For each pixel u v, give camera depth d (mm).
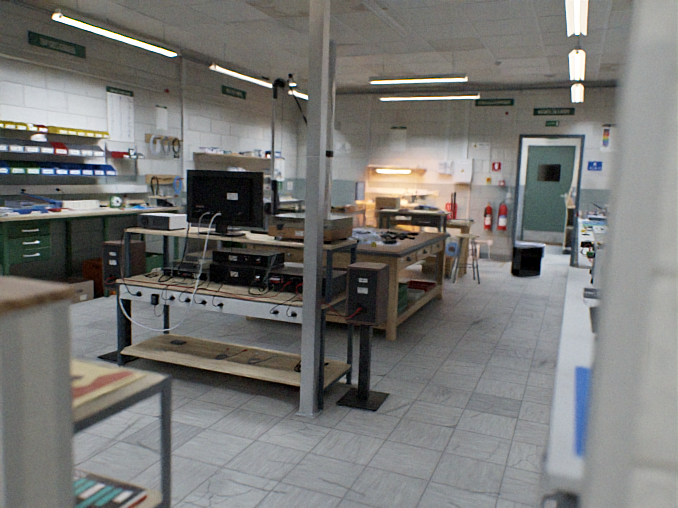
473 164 9800
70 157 6157
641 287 617
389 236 5771
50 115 5890
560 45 6652
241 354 3865
